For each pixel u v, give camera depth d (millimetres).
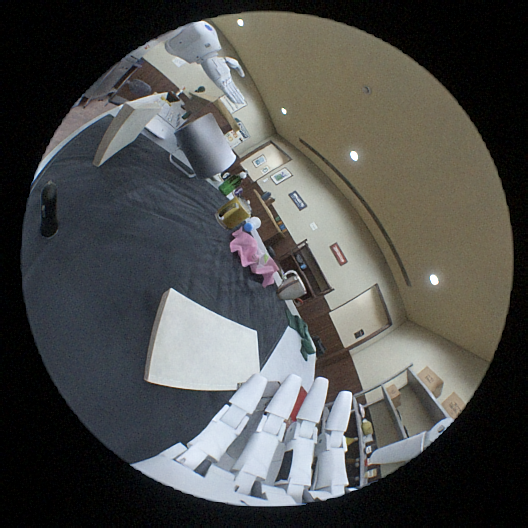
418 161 508
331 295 2366
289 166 2922
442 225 559
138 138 160
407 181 789
